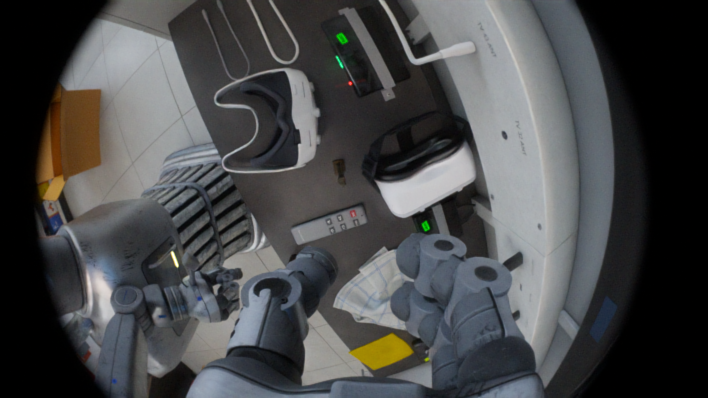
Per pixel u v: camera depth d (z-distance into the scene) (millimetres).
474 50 185
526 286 271
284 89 342
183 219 530
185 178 676
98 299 210
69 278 164
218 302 326
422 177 403
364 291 587
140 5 237
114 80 795
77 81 715
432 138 453
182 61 393
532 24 128
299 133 397
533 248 233
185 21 357
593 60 91
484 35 158
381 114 460
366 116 461
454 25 191
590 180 161
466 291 73
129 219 318
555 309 249
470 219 542
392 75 403
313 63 422
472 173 395
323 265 120
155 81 849
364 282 580
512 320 57
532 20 126
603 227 151
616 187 74
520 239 261
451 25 195
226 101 434
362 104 453
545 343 287
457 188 404
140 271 301
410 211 413
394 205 408
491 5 126
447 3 173
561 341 257
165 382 1171
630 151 54
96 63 716
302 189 501
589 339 105
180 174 716
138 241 316
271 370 53
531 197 209
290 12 381
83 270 195
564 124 160
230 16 370
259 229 893
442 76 421
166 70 840
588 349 104
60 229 195
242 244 833
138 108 881
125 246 281
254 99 438
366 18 364
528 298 270
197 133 960
